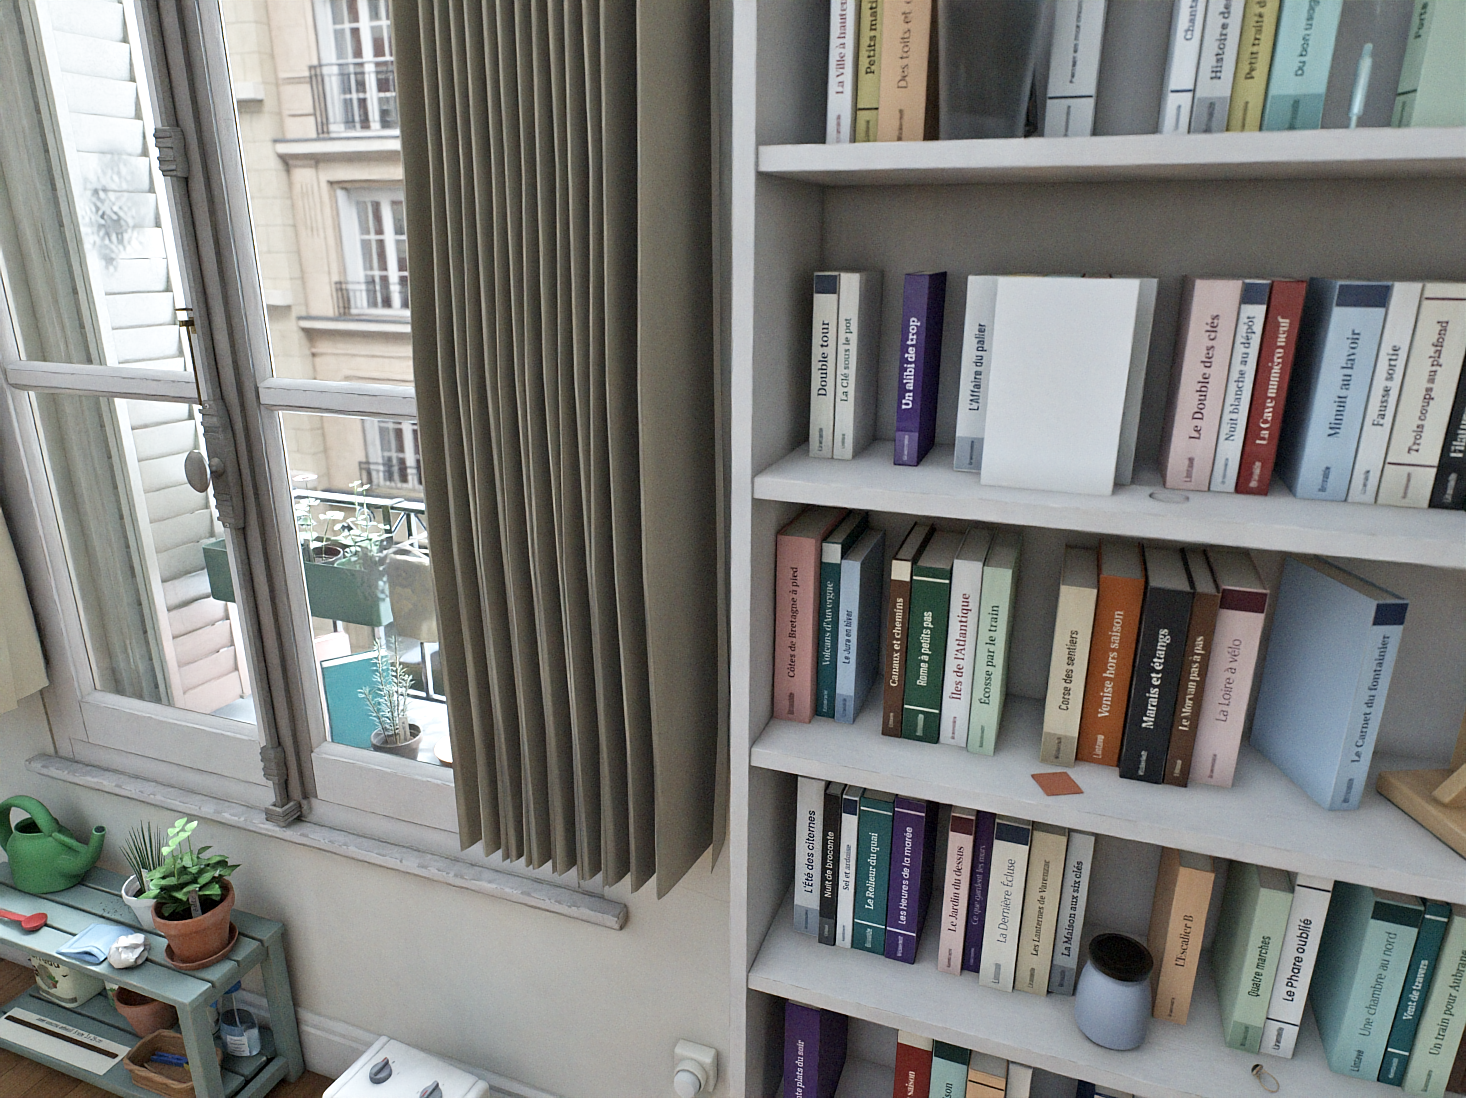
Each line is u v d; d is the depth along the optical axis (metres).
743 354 0.826
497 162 0.939
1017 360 0.800
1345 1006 0.894
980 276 0.833
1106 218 0.894
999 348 0.802
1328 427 0.777
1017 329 0.793
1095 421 0.791
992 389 0.814
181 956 1.547
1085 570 0.914
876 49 0.807
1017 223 0.921
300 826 1.567
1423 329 0.735
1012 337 0.796
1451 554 0.689
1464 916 0.835
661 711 1.065
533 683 1.125
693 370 1.024
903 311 0.865
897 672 0.946
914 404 0.886
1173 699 0.859
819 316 0.899
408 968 1.606
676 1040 1.439
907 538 0.983
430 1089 1.413
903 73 0.791
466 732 1.191
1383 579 0.902
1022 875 0.963
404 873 1.539
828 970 1.039
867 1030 1.274
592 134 0.896
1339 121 0.812
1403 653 0.915
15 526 1.628
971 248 0.942
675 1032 1.435
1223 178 0.823
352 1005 1.689
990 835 0.981
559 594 1.087
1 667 1.555
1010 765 0.919
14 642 1.598
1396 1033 0.884
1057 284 0.771
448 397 1.034
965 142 0.720
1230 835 0.812
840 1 0.792
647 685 1.092
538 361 0.992
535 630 1.113
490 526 1.071
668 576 1.036
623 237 0.936
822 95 0.933
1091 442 0.797
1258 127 0.733
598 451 0.990
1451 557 0.690
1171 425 0.834
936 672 0.932
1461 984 0.846
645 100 0.874
